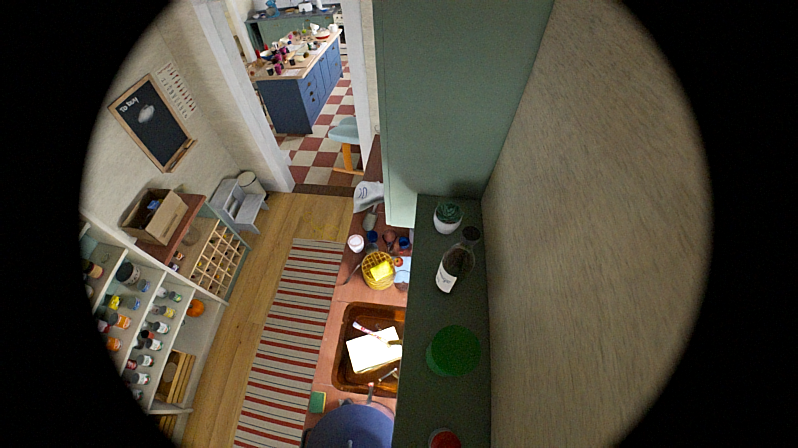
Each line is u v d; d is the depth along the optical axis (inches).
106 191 53.02
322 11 182.98
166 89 66.44
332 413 31.65
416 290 26.85
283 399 71.61
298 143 140.59
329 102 164.74
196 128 82.41
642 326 7.60
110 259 48.63
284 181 113.22
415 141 27.22
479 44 18.25
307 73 124.97
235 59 69.32
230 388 72.60
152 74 60.60
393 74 21.29
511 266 21.41
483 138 25.74
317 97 144.69
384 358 47.29
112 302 51.91
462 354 18.68
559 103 14.98
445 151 27.85
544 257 15.90
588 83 11.83
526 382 15.58
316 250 101.91
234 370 75.94
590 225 11.52
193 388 69.97
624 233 9.18
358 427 30.23
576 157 13.06
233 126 89.62
